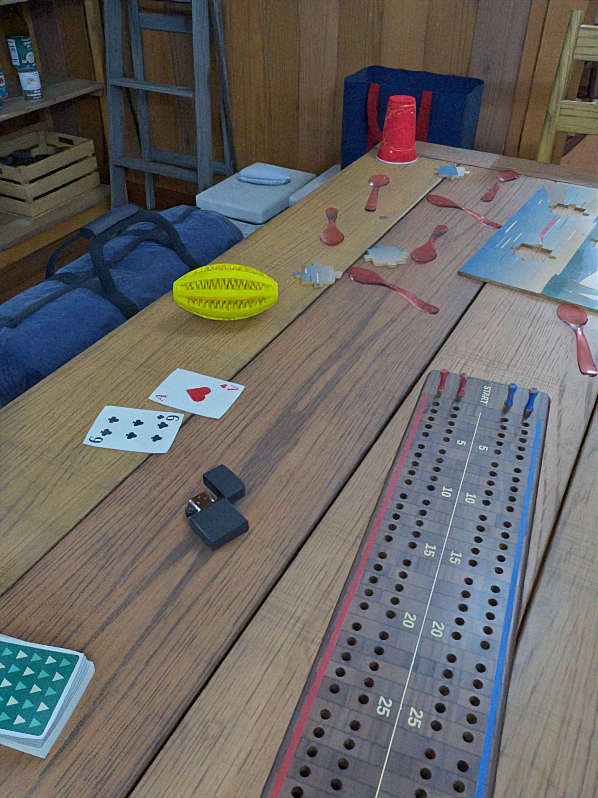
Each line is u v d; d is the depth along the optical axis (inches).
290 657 19.57
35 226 105.05
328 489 24.84
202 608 20.85
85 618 20.55
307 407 28.58
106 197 115.54
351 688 17.85
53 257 42.98
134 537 23.03
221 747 17.57
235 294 32.23
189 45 99.49
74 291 42.10
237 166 106.72
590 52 56.27
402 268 38.44
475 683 18.16
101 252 42.22
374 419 27.99
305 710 17.37
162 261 46.00
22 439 26.87
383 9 83.99
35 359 38.08
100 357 31.34
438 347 32.28
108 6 95.02
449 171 50.00
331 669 18.27
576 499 24.52
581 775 17.09
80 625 20.36
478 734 16.93
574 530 23.38
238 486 24.23
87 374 30.30
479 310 34.84
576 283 36.73
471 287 36.76
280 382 29.94
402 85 80.31
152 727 17.98
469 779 16.09
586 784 16.92
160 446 26.53
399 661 18.46
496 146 86.04
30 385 38.68
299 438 27.04
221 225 51.02
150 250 46.44
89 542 22.85
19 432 27.20
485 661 18.48
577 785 16.90
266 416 28.10
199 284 32.49
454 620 19.47
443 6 80.44
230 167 105.33
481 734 16.93
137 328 33.31
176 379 29.98
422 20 82.39
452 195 46.94
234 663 19.41
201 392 29.30
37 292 42.38
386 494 23.33
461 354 31.70
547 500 24.45
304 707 17.43
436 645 18.85
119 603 20.98
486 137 86.05
